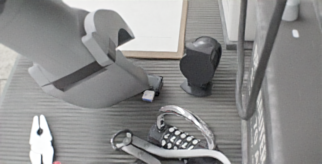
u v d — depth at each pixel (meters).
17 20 0.299
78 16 0.366
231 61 0.539
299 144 0.255
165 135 0.427
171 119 0.477
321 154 0.248
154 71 0.533
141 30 0.584
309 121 0.267
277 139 0.259
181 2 0.628
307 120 0.268
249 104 0.336
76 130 0.472
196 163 0.410
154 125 0.435
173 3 0.627
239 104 0.415
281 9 0.244
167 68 0.535
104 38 0.371
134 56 0.549
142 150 0.449
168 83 0.517
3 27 0.296
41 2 0.313
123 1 0.637
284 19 0.342
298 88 0.288
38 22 0.314
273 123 0.268
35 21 0.311
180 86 0.509
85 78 0.389
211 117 0.477
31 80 0.533
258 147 0.339
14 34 0.307
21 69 0.548
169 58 0.545
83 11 0.380
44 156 0.433
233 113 0.479
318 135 0.258
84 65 0.370
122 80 0.401
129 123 0.476
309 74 0.297
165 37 0.571
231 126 0.466
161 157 0.442
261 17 0.347
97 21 0.372
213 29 0.586
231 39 0.545
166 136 0.426
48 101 0.505
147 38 0.571
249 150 0.403
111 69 0.378
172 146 0.423
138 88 0.429
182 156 0.401
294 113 0.272
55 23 0.328
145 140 0.459
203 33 0.581
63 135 0.468
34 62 0.362
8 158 0.448
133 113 0.486
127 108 0.492
